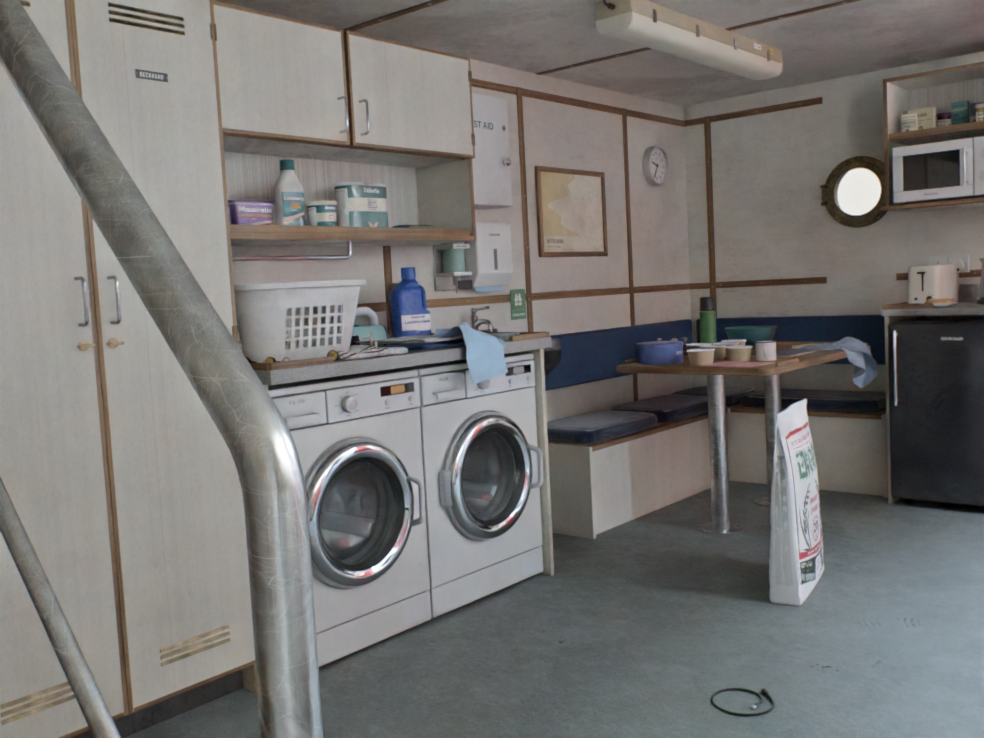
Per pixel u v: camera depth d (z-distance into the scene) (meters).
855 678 2.571
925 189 4.386
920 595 3.192
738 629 2.971
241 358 0.507
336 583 2.804
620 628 3.033
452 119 3.589
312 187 3.481
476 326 4.082
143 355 2.395
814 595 3.246
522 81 4.425
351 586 2.845
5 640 2.147
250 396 0.490
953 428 4.201
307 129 3.069
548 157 4.583
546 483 3.588
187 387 2.490
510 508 3.426
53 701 2.231
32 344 2.186
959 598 3.143
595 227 4.868
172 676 2.466
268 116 2.953
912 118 4.515
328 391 2.814
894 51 4.432
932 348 4.227
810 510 3.260
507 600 3.362
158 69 2.418
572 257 4.741
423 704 2.551
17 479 2.163
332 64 3.145
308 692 0.488
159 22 2.413
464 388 3.269
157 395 2.425
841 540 3.889
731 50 3.908
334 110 3.153
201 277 2.519
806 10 3.643
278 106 2.982
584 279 4.822
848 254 5.027
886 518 4.193
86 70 2.276
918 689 2.485
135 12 2.369
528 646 2.922
